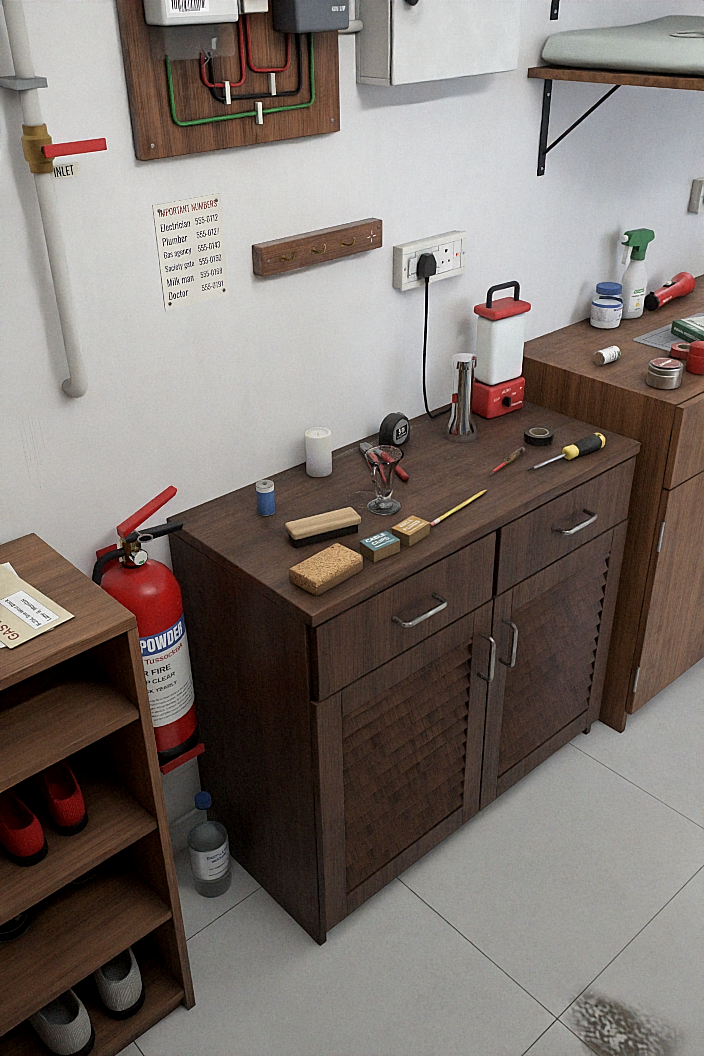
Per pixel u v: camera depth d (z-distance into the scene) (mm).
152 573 1619
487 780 2095
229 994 1826
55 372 1502
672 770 2306
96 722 1408
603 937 1918
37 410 1505
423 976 1851
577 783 2273
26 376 1472
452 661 1826
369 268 1871
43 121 1350
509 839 2132
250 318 1720
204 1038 1754
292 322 1790
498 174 2023
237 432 1798
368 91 1713
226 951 1904
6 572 1454
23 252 1399
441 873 2056
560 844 2118
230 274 1656
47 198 1341
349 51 1655
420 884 2032
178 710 1721
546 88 2018
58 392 1518
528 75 1968
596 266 2388
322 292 1812
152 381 1629
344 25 1527
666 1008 1790
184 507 1778
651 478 2072
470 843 2124
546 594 1968
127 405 1613
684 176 2506
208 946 1914
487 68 1758
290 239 1688
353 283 1857
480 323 2033
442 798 2000
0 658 1278
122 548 1592
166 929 1721
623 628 2284
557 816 2187
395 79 1623
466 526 1712
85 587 1420
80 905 1673
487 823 2172
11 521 1546
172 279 1580
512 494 1812
